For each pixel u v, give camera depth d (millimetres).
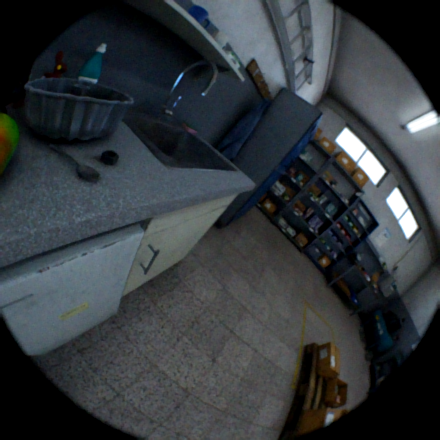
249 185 669
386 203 2237
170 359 629
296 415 420
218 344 864
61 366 219
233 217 1842
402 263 2038
